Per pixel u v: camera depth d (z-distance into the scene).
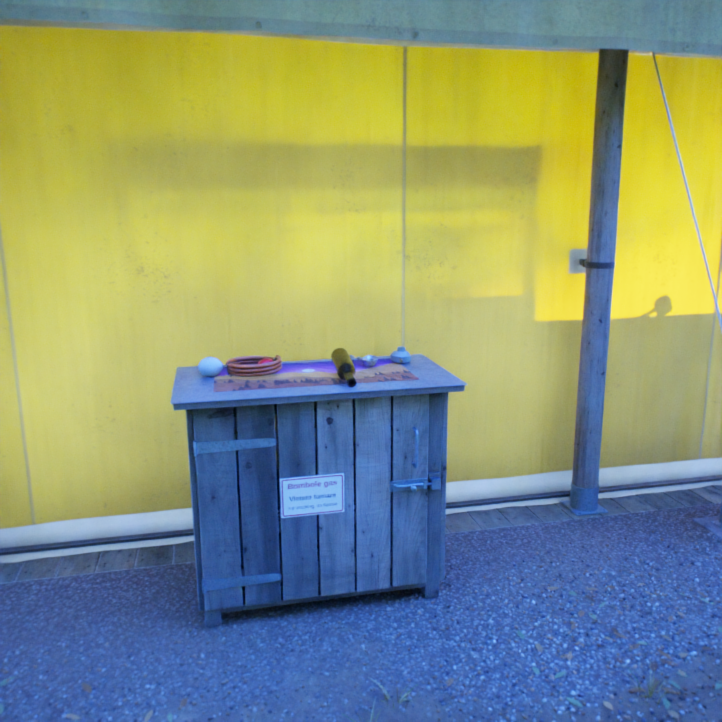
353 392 2.039
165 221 2.544
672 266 3.049
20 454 2.607
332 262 2.710
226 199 2.576
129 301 2.577
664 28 2.277
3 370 2.532
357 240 2.712
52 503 2.671
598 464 2.936
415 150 2.686
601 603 2.275
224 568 2.110
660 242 3.009
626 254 2.985
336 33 2.039
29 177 2.415
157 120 2.465
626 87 2.823
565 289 2.956
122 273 2.550
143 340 2.619
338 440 2.103
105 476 2.698
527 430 3.067
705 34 2.305
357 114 2.610
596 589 2.362
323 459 2.105
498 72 2.694
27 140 2.389
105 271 2.535
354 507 2.283
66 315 2.540
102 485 2.703
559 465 3.140
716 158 2.983
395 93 2.628
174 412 2.704
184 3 1.955
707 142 2.957
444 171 2.730
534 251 2.887
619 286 3.007
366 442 2.124
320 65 2.548
